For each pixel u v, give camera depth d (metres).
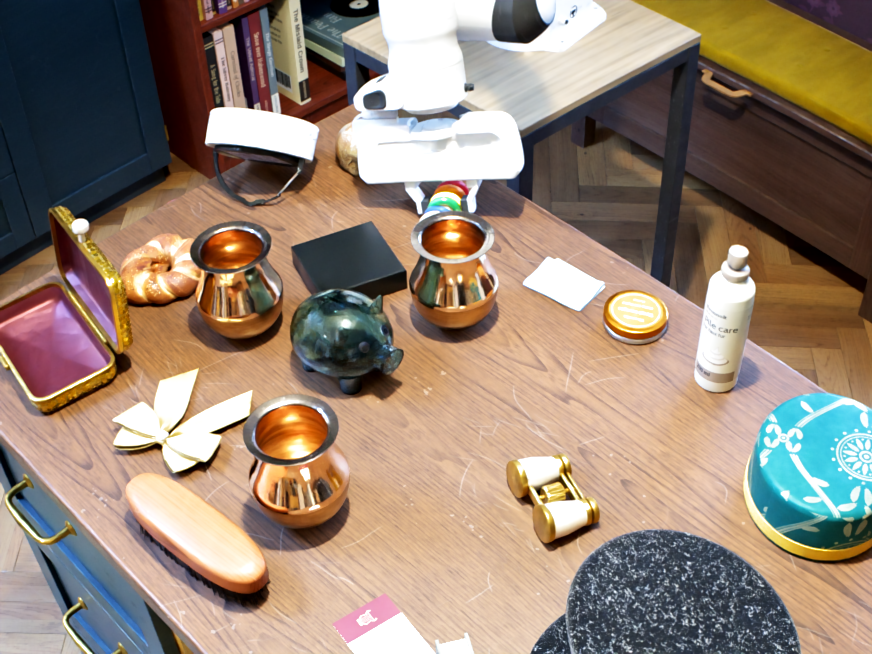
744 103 2.595
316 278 1.419
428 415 1.330
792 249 2.848
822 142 2.498
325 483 1.183
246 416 1.325
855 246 2.607
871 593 1.188
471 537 1.235
